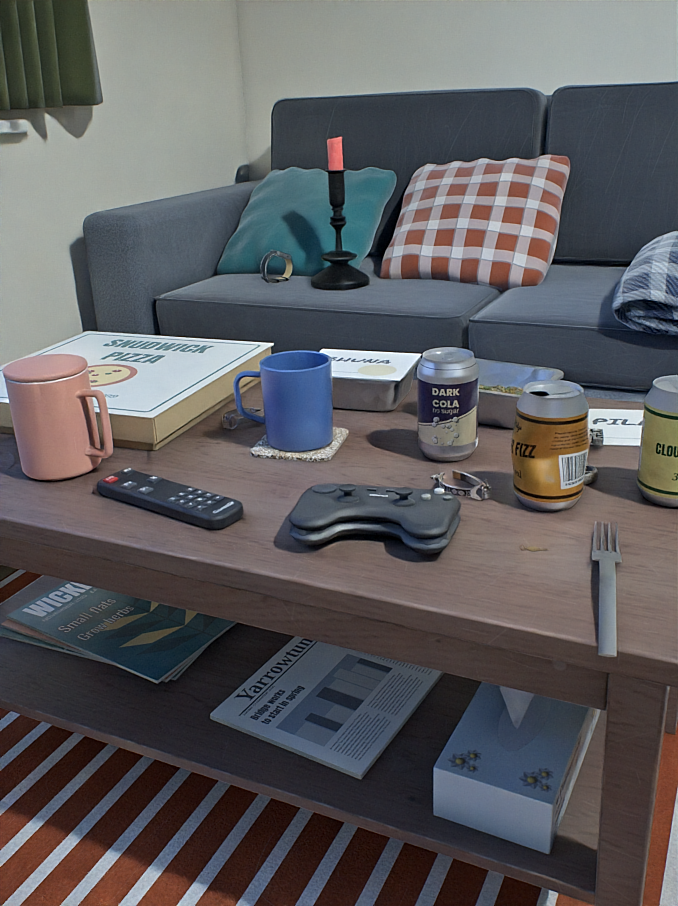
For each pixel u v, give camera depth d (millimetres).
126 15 2113
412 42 2348
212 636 1125
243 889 972
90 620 1172
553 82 2235
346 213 2053
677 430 793
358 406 1110
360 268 2114
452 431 928
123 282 1950
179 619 1165
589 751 925
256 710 998
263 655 1108
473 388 922
